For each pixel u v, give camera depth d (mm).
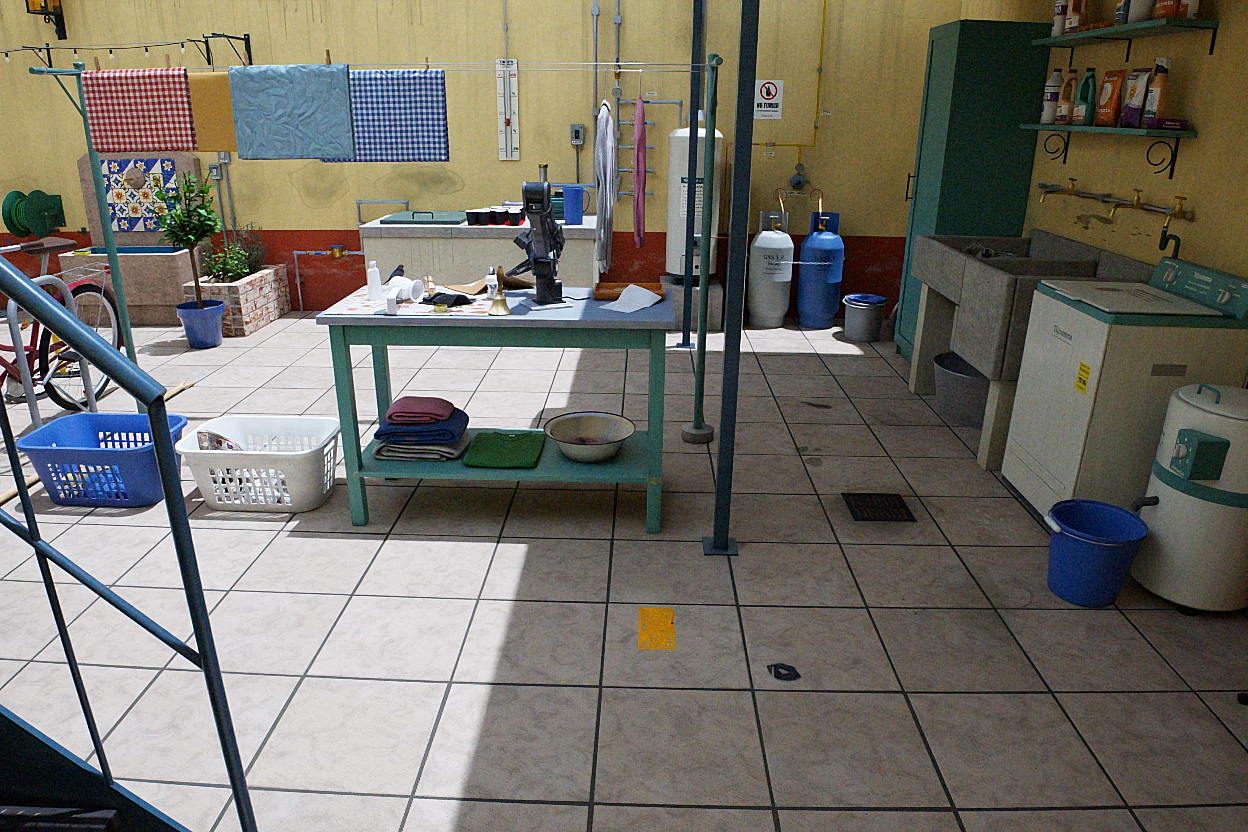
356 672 2226
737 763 1928
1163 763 1903
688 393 4489
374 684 2183
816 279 5721
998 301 3284
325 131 3169
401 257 5303
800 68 5562
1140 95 3189
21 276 959
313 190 5947
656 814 1782
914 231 4894
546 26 5512
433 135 3639
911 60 5518
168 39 5588
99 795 1255
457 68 5623
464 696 2145
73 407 4088
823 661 2296
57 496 3111
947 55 4340
